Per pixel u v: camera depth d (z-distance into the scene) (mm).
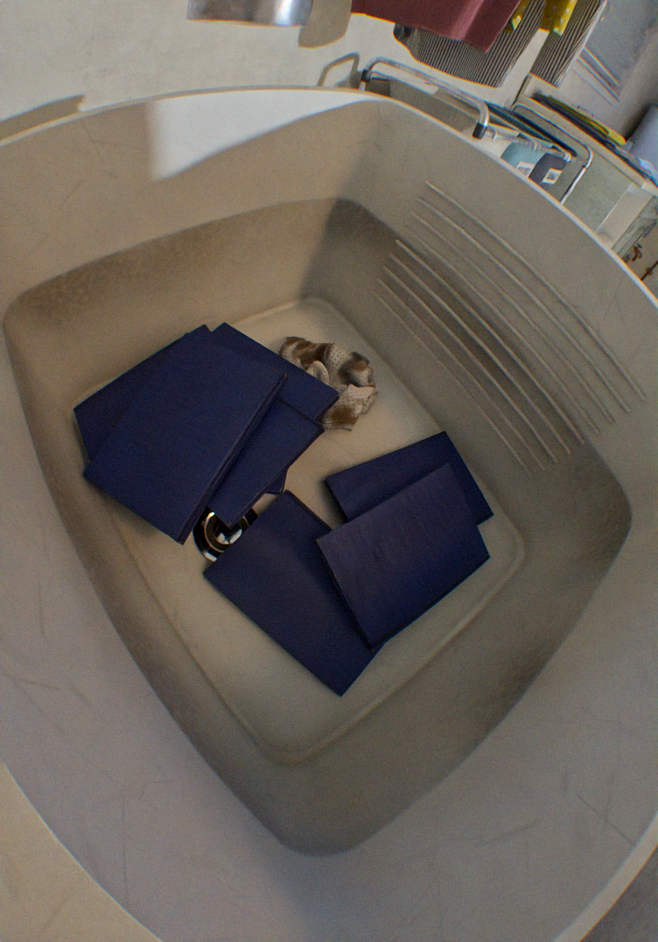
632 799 84
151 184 281
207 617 370
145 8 300
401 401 527
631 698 141
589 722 151
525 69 760
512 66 362
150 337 445
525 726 190
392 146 345
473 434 475
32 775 60
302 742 332
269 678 356
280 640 364
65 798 64
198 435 361
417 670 380
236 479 358
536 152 732
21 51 247
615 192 851
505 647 304
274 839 159
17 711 73
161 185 288
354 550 383
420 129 307
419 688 341
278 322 544
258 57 512
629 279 234
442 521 427
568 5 182
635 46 635
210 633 363
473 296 381
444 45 417
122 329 405
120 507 396
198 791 138
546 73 330
